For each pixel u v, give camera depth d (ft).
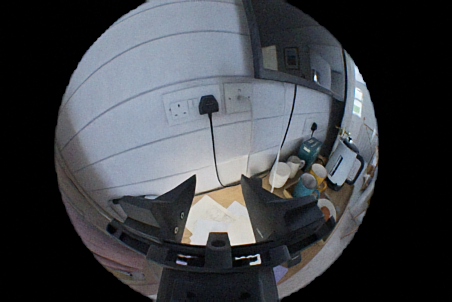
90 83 0.358
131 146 0.870
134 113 0.736
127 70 0.513
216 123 1.031
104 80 0.444
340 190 0.855
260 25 0.271
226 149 1.228
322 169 1.047
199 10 0.359
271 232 0.165
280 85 0.976
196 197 1.351
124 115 0.704
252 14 0.222
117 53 0.366
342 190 0.832
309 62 0.432
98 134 0.651
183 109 0.844
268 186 1.359
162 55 0.564
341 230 1.227
